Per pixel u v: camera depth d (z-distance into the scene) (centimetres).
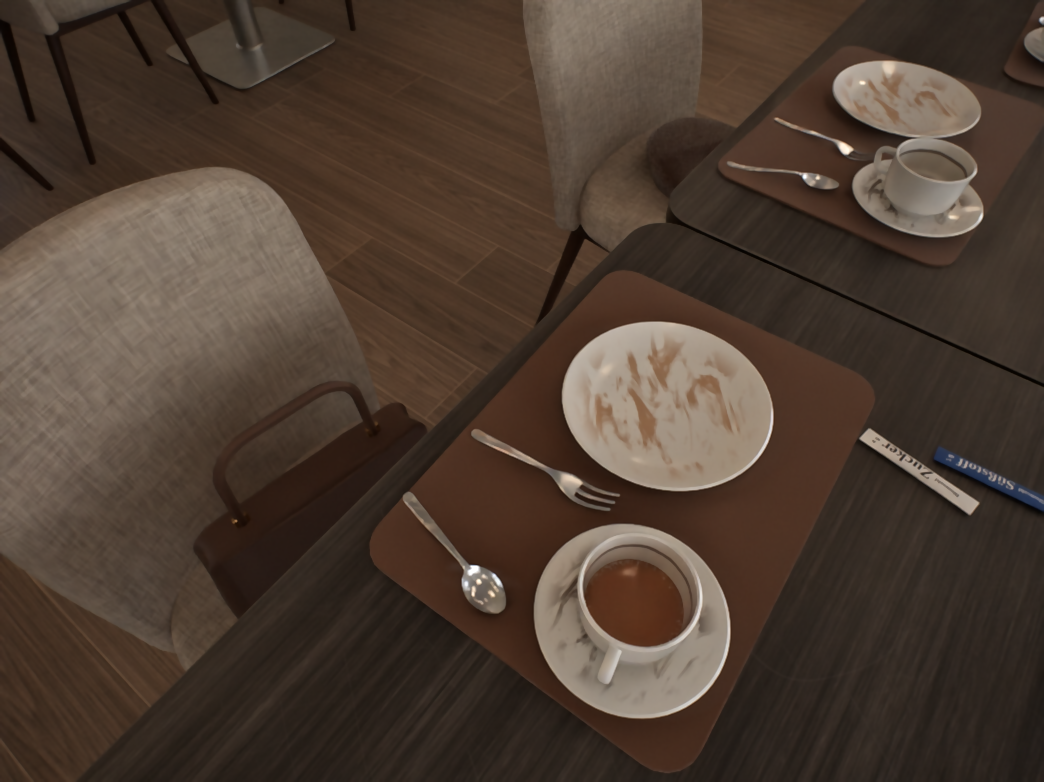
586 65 121.0
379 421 75.3
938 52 105.8
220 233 75.2
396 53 255.4
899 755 47.7
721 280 76.0
